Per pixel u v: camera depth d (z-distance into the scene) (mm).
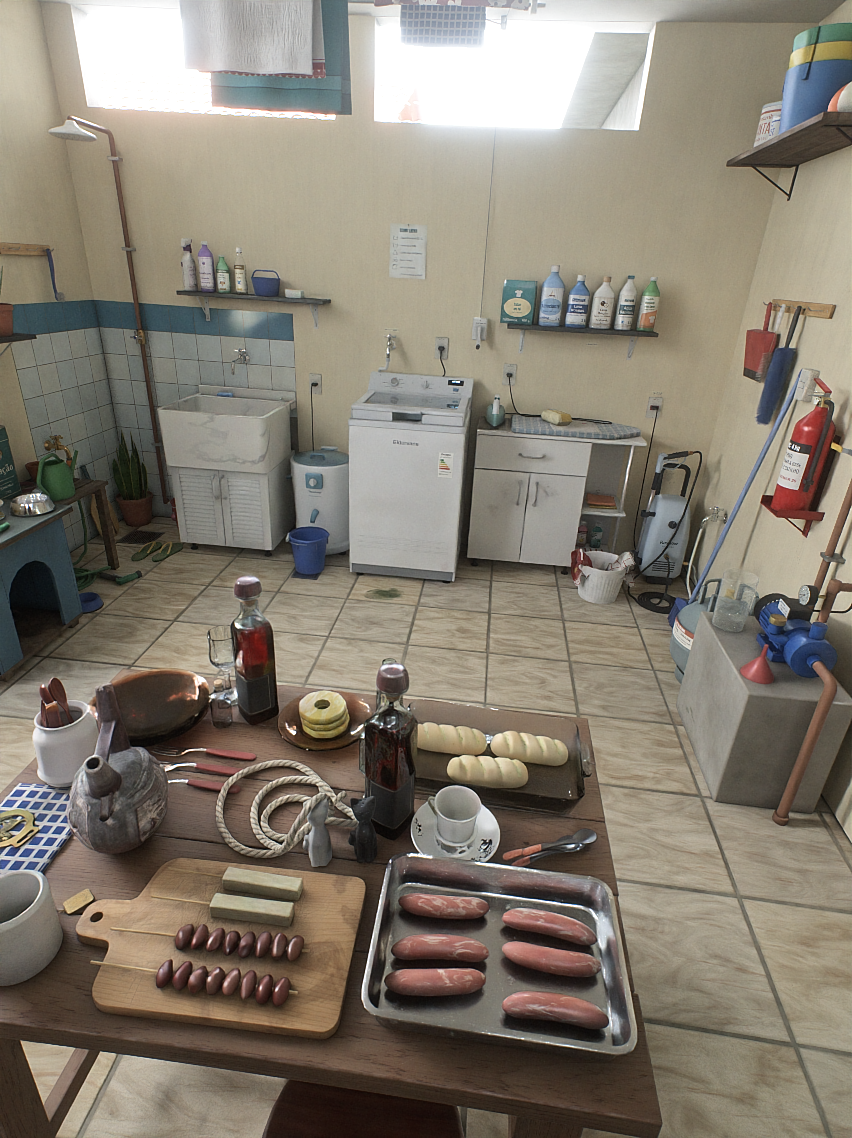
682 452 3369
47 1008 783
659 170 3124
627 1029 753
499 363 3584
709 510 3568
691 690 2453
